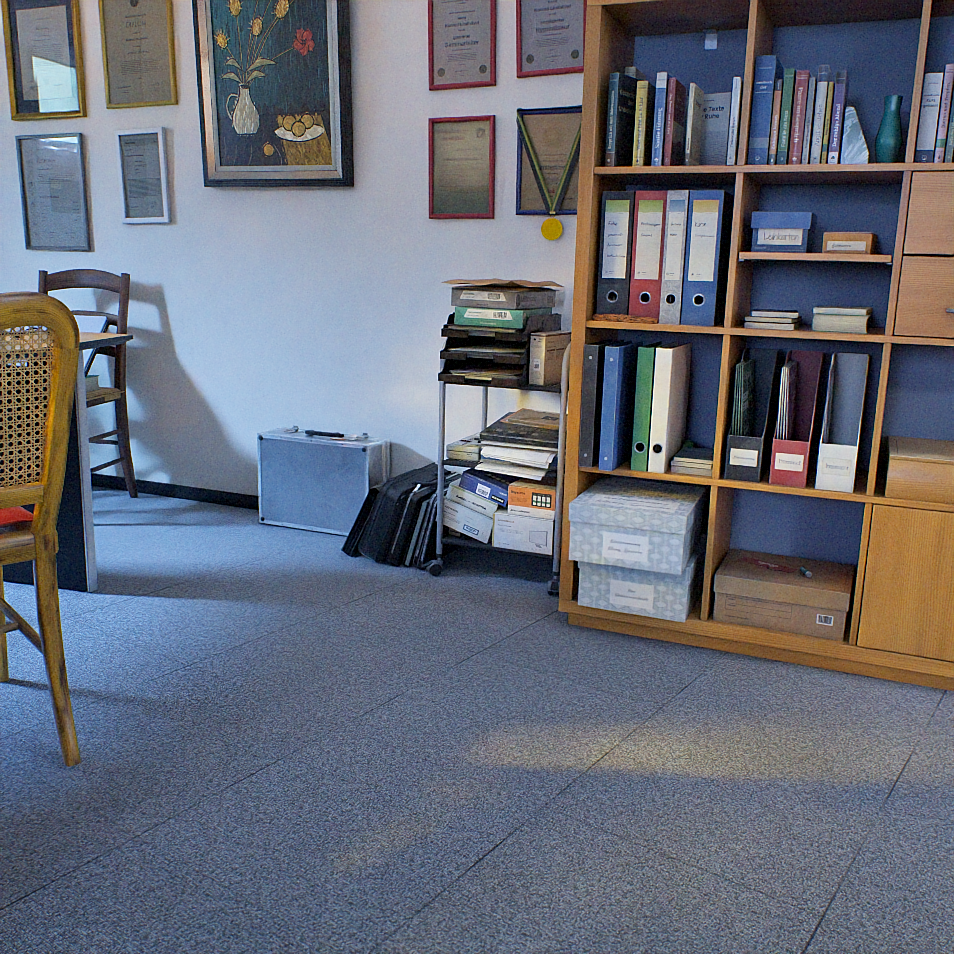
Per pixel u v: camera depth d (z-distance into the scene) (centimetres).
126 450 378.5
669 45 256.1
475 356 281.9
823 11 227.7
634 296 242.0
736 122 219.9
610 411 242.0
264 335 358.9
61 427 173.5
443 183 319.1
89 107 370.8
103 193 375.9
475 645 247.6
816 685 229.2
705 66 253.6
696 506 246.7
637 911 147.0
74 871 152.8
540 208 308.0
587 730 203.9
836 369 247.7
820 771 189.8
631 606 250.1
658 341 272.0
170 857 157.0
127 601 272.0
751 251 229.8
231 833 164.0
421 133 319.9
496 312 277.3
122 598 274.3
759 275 258.1
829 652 234.9
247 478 374.4
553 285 292.1
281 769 185.0
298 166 336.5
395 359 339.4
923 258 211.3
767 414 237.7
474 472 297.2
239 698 214.2
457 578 299.7
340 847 161.0
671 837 166.4
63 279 377.3
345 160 327.5
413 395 339.3
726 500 257.0
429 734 200.3
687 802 177.4
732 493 266.8
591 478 264.6
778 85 219.5
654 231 237.0
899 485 222.7
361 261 337.4
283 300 352.9
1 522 178.2
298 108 331.8
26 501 172.8
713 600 254.6
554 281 311.5
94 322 369.3
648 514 235.1
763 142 222.3
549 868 156.9
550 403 319.8
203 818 168.2
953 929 144.9
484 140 310.6
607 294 244.7
